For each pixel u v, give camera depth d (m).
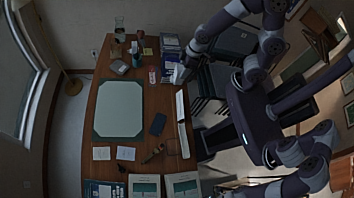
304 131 2.043
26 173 0.632
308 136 0.334
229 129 1.011
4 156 0.392
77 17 0.901
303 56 2.212
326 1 0.667
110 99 0.832
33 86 0.959
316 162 0.219
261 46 0.412
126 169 0.687
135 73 0.968
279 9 0.274
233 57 1.386
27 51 0.767
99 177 0.623
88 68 1.547
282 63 1.788
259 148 0.503
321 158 0.215
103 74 0.895
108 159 0.681
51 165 1.038
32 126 0.850
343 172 1.571
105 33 1.145
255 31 1.266
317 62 1.900
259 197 0.323
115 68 0.922
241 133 0.564
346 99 1.228
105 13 0.953
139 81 0.944
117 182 0.631
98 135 0.718
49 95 1.198
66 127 1.281
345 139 1.047
